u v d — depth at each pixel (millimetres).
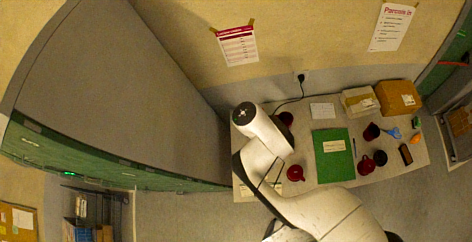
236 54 722
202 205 1784
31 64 142
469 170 937
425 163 692
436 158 1251
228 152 1335
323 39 641
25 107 139
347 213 230
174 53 683
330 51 705
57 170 645
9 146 223
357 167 825
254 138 448
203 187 1078
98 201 1828
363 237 194
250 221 1616
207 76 851
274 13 536
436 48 529
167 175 559
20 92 126
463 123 916
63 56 216
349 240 203
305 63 788
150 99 523
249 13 536
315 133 943
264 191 366
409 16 425
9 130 134
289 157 946
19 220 590
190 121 792
